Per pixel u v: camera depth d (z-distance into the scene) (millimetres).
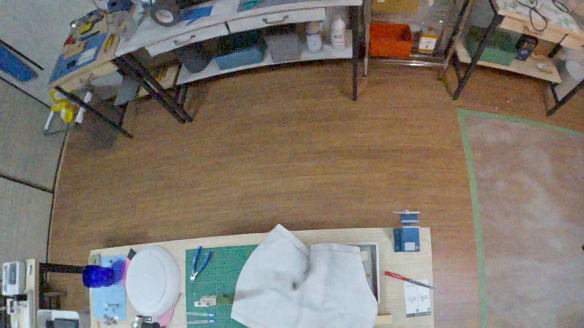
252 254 719
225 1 745
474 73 1502
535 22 758
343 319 695
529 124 1488
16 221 1130
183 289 719
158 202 1456
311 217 1454
